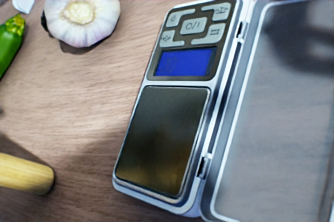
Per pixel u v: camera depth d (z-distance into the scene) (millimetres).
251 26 167
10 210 279
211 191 152
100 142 228
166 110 174
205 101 159
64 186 238
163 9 237
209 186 151
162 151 166
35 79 344
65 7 239
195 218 157
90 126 243
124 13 271
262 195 139
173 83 179
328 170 125
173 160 159
